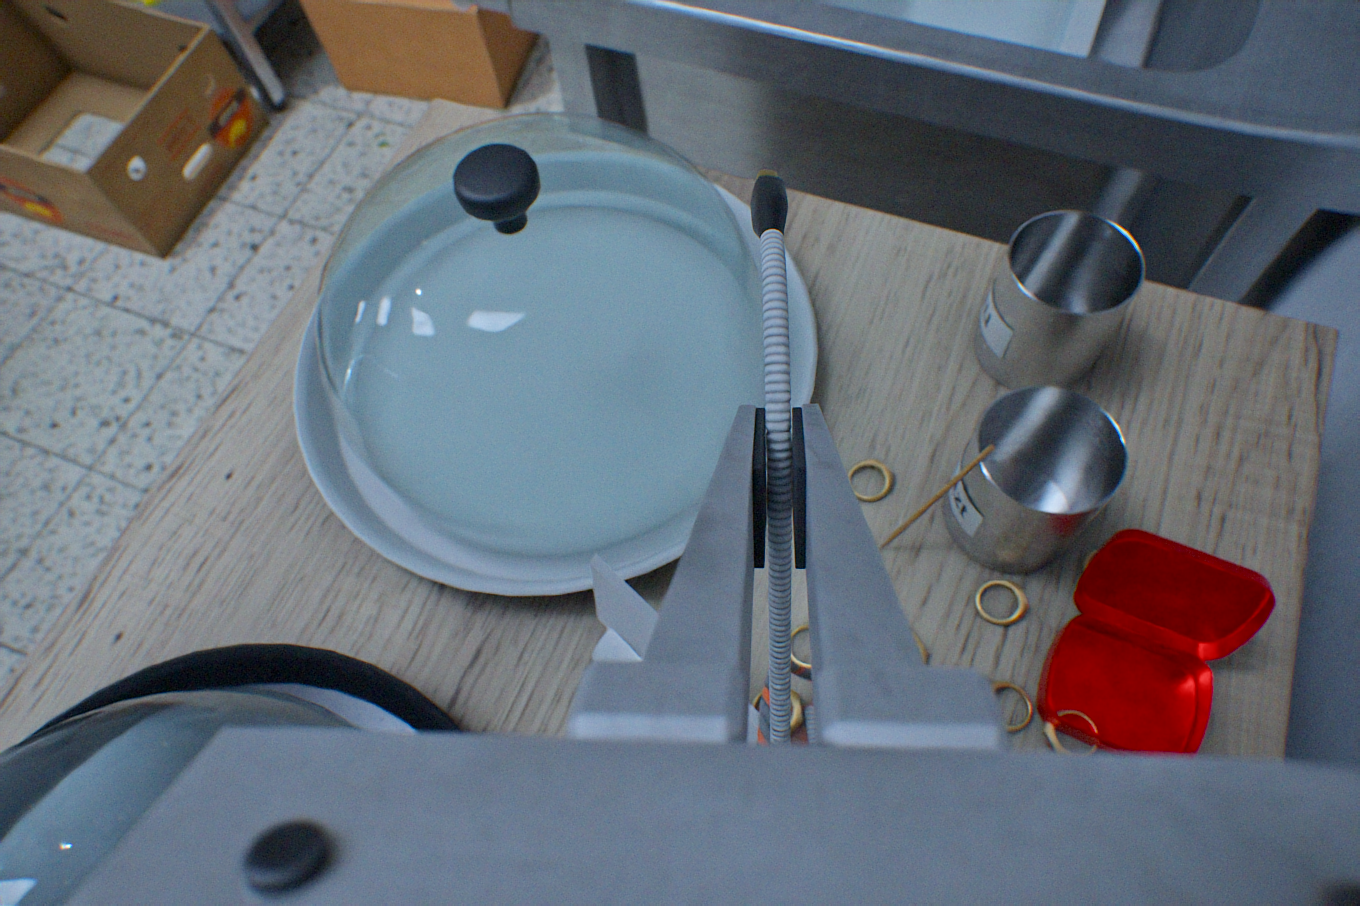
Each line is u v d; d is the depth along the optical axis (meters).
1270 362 0.420
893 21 0.615
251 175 1.851
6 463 1.577
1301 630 0.473
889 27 0.613
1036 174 0.686
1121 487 0.398
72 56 1.973
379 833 0.070
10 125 1.931
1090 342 0.383
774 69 0.648
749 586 0.142
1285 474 0.395
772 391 0.179
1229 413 0.410
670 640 0.106
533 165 0.329
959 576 0.385
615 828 0.069
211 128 1.778
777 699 0.219
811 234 0.474
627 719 0.087
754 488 0.161
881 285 0.456
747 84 0.720
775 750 0.076
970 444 0.351
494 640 0.387
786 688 0.217
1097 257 0.400
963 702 0.087
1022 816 0.068
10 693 0.392
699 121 0.779
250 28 1.780
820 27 0.615
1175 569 0.340
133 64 1.909
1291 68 0.567
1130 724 0.353
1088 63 0.584
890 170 0.741
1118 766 0.072
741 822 0.069
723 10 0.630
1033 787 0.071
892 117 0.692
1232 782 0.070
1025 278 0.427
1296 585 0.373
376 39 1.791
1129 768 0.072
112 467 1.559
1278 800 0.069
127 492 1.534
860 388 0.430
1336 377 0.537
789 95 0.713
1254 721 0.350
